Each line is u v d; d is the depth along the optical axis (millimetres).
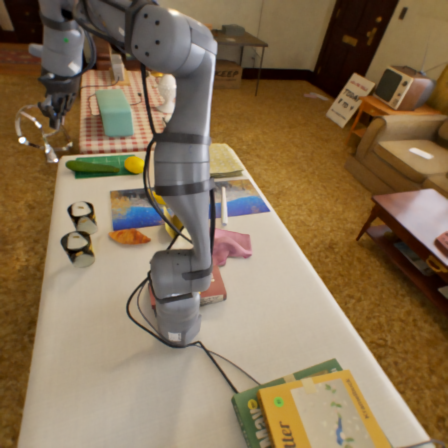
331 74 4471
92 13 477
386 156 2413
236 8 4003
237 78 4222
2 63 4111
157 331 706
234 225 1085
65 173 1216
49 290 811
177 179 479
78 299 800
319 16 4378
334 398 598
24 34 4796
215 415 631
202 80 480
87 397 633
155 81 2163
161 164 481
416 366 1488
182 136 465
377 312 1703
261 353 741
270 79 4858
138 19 426
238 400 612
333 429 559
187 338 699
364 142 2610
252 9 4065
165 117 1601
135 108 1767
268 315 823
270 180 2620
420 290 1695
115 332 743
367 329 1614
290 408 577
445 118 2627
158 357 708
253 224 1100
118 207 1089
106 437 587
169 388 661
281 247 1026
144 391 652
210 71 477
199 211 507
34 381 648
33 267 1692
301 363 732
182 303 600
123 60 3356
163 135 470
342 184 2690
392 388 714
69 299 797
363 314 1682
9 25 4701
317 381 619
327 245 2075
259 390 595
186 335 677
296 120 3710
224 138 3132
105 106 1374
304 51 4694
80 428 593
